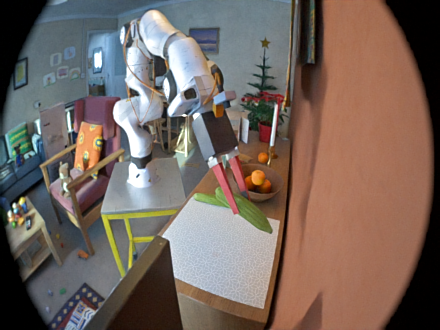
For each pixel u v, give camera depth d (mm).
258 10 2796
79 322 801
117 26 3774
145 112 894
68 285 1111
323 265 210
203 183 1010
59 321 802
